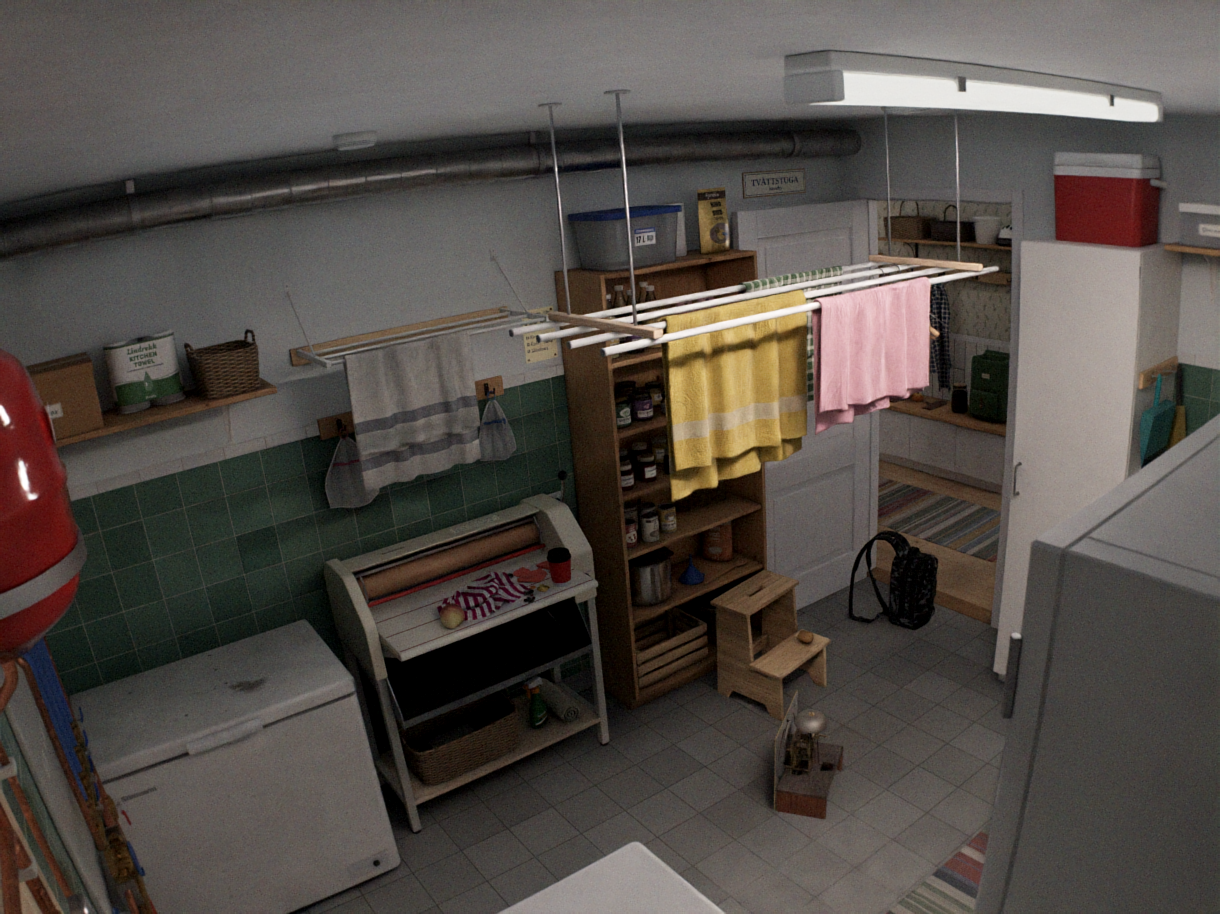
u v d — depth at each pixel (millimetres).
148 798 2393
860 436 4579
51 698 1791
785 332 2154
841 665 4085
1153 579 317
